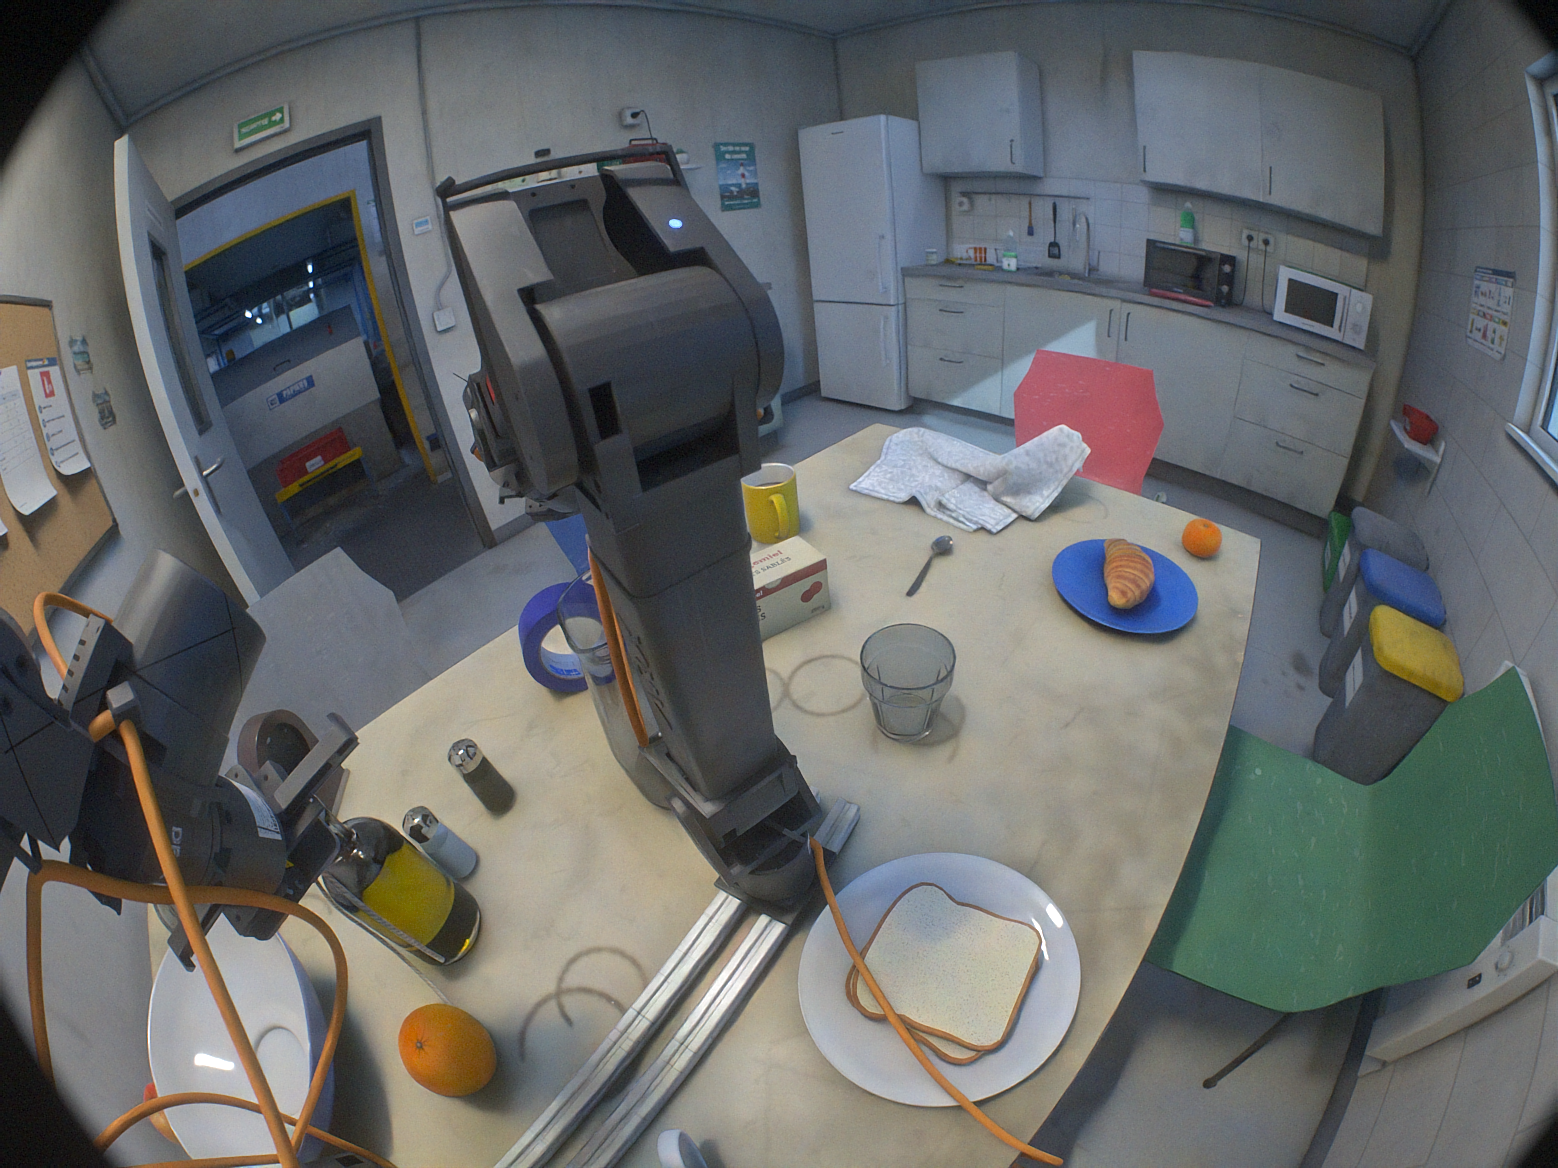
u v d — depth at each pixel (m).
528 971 0.339
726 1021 0.313
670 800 0.315
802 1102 0.264
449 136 1.449
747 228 2.788
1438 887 0.313
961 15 1.971
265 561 1.207
